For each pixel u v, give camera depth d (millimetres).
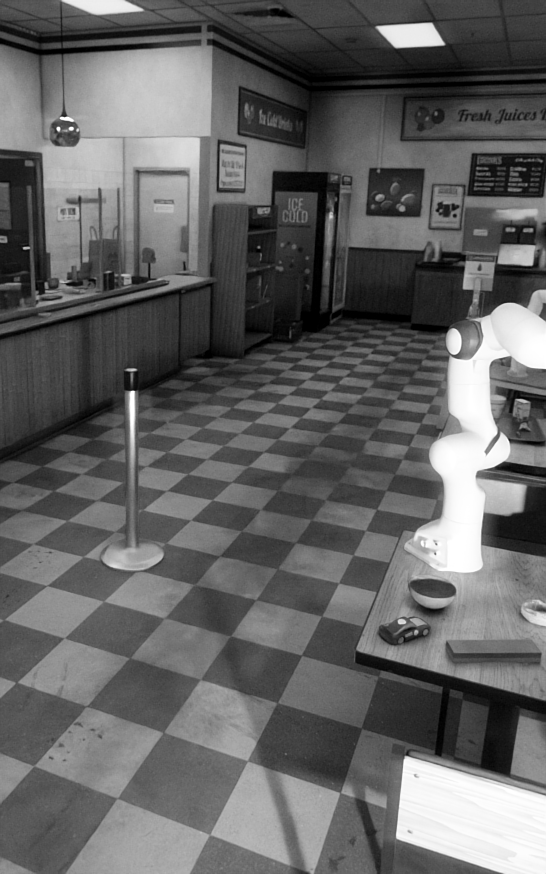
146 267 10187
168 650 2901
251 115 8365
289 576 3482
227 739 2438
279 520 4074
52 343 5225
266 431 5583
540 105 9223
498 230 9752
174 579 3432
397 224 10262
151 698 2626
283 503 4298
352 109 10152
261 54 8454
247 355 8156
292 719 2537
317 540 3850
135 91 7653
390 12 6690
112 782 2251
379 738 2457
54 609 3167
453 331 1876
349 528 3996
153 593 3309
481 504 2022
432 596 1901
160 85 7527
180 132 7557
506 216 9675
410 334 9602
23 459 4898
